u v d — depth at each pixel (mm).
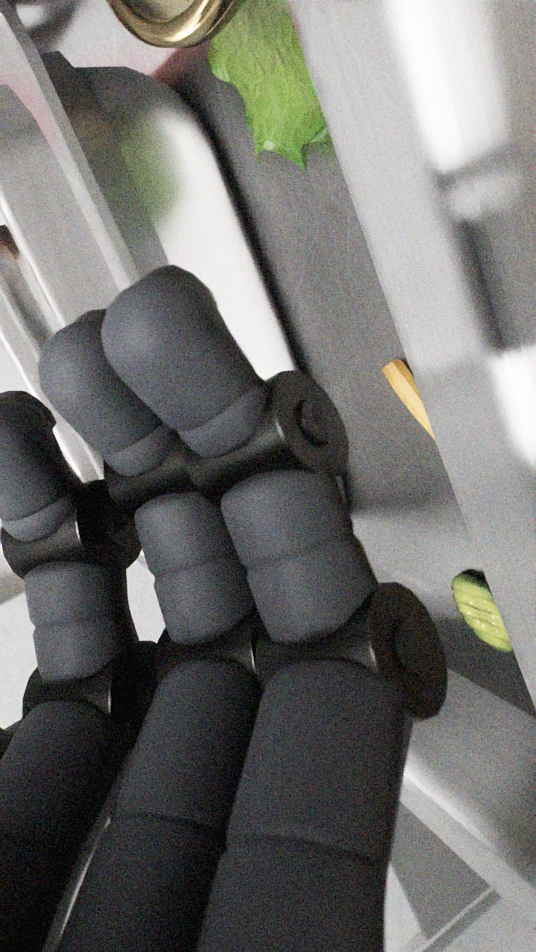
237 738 68
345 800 52
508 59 108
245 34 228
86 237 376
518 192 113
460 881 1127
